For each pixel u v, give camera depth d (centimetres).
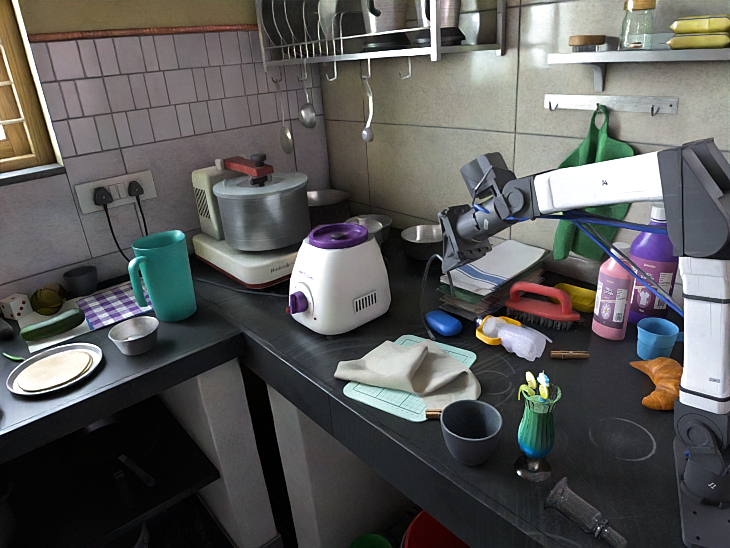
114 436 141.8
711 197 50.0
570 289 119.3
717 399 56.3
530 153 125.5
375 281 110.5
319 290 105.7
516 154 128.7
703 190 50.4
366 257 108.6
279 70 168.2
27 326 115.2
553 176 67.0
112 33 131.9
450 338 105.5
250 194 125.6
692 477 62.3
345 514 136.3
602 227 114.9
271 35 155.6
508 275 113.7
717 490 60.0
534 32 114.2
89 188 138.4
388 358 97.2
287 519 162.0
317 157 188.4
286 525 159.9
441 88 140.1
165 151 150.6
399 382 88.4
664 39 94.4
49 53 124.1
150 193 150.2
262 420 206.8
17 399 95.4
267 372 111.2
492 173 76.7
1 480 128.8
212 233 150.7
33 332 114.7
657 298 100.1
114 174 142.7
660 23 94.1
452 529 74.1
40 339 117.6
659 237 96.1
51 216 134.7
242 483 131.0
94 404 95.8
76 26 126.8
